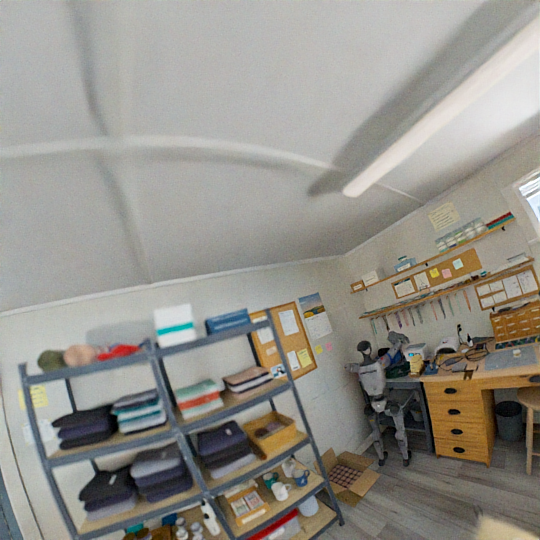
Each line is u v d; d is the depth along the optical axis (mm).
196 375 1256
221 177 639
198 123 409
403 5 176
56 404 734
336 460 1400
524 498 388
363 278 2045
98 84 213
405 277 1779
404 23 211
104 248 728
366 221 1509
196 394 943
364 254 2174
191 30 195
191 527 633
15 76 120
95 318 1057
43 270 624
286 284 1868
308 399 1555
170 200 650
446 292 1302
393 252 1859
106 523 399
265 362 1506
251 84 347
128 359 761
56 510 460
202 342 956
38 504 426
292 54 288
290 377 1095
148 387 1079
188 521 705
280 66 314
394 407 1280
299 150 618
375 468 1268
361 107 469
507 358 748
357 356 1968
